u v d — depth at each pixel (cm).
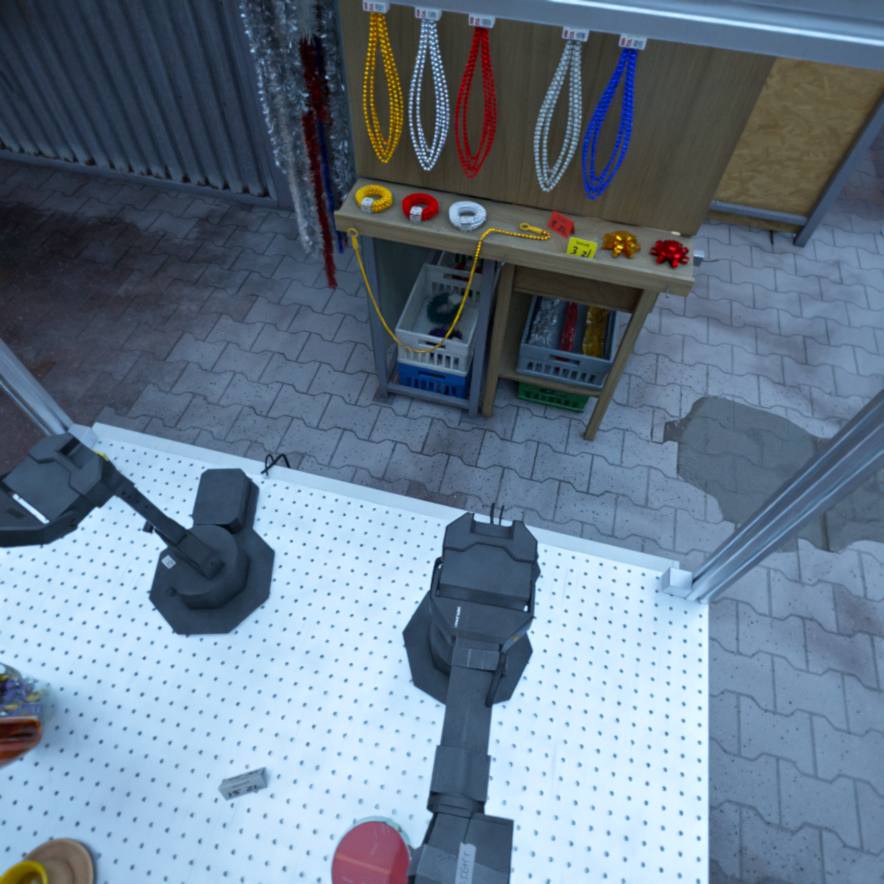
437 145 132.5
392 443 211.1
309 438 211.5
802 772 155.5
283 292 253.6
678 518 196.8
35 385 105.3
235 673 94.1
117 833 81.8
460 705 49.8
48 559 104.1
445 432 214.4
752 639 174.8
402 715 92.3
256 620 99.1
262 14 126.9
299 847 81.4
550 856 81.5
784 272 268.8
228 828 82.5
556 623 99.8
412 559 105.7
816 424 220.5
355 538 107.7
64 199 287.2
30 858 79.1
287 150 158.2
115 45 240.0
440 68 113.2
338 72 138.9
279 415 217.0
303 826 82.8
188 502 111.0
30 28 244.2
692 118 114.1
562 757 88.5
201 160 276.5
